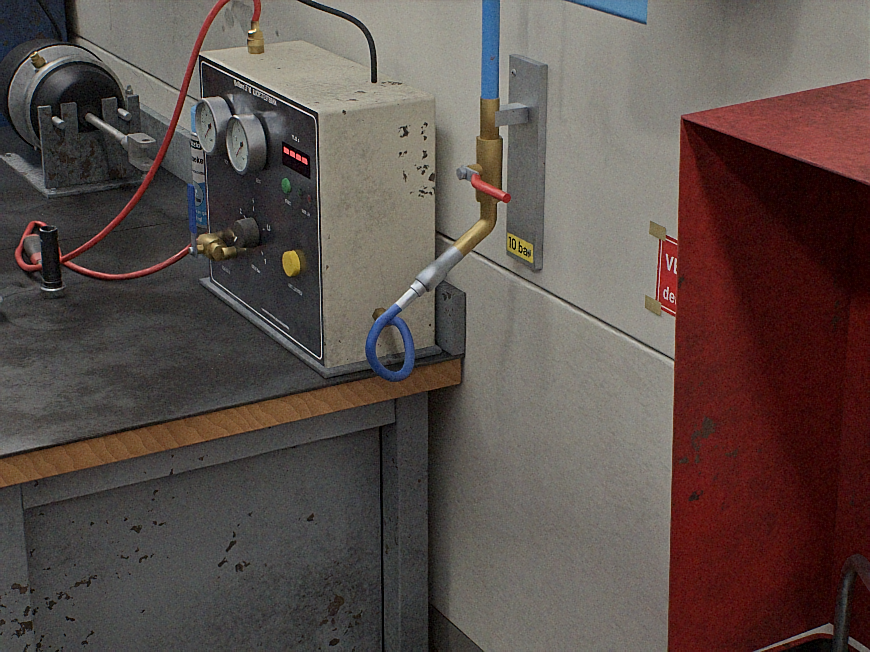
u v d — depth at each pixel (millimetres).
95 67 3163
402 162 2308
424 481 2491
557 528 2295
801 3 1705
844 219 1583
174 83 3203
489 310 2346
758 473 1632
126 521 2325
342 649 2578
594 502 2204
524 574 2395
